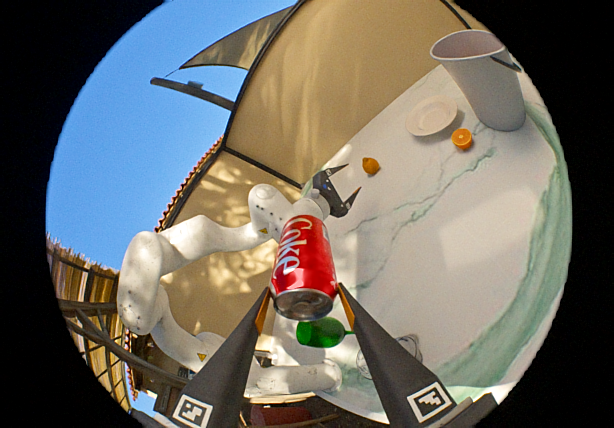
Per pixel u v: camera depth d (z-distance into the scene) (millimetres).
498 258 160
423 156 430
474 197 248
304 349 527
